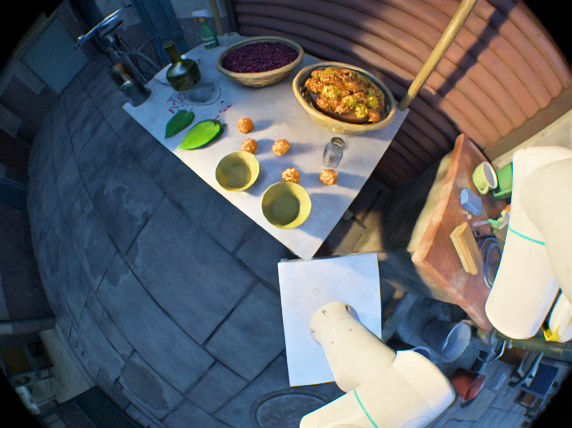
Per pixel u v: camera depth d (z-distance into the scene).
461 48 0.244
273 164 0.482
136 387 0.832
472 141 0.475
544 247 0.057
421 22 0.266
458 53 0.265
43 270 0.992
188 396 0.860
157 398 0.827
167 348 0.944
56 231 1.102
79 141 1.342
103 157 1.259
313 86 0.429
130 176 1.204
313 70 0.469
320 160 0.484
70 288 0.986
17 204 0.911
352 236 1.107
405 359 0.171
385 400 0.130
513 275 0.094
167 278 1.050
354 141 0.498
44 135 1.540
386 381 0.155
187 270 1.063
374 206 1.147
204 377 0.908
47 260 1.029
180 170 1.201
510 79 0.171
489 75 0.235
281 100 0.530
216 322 0.999
